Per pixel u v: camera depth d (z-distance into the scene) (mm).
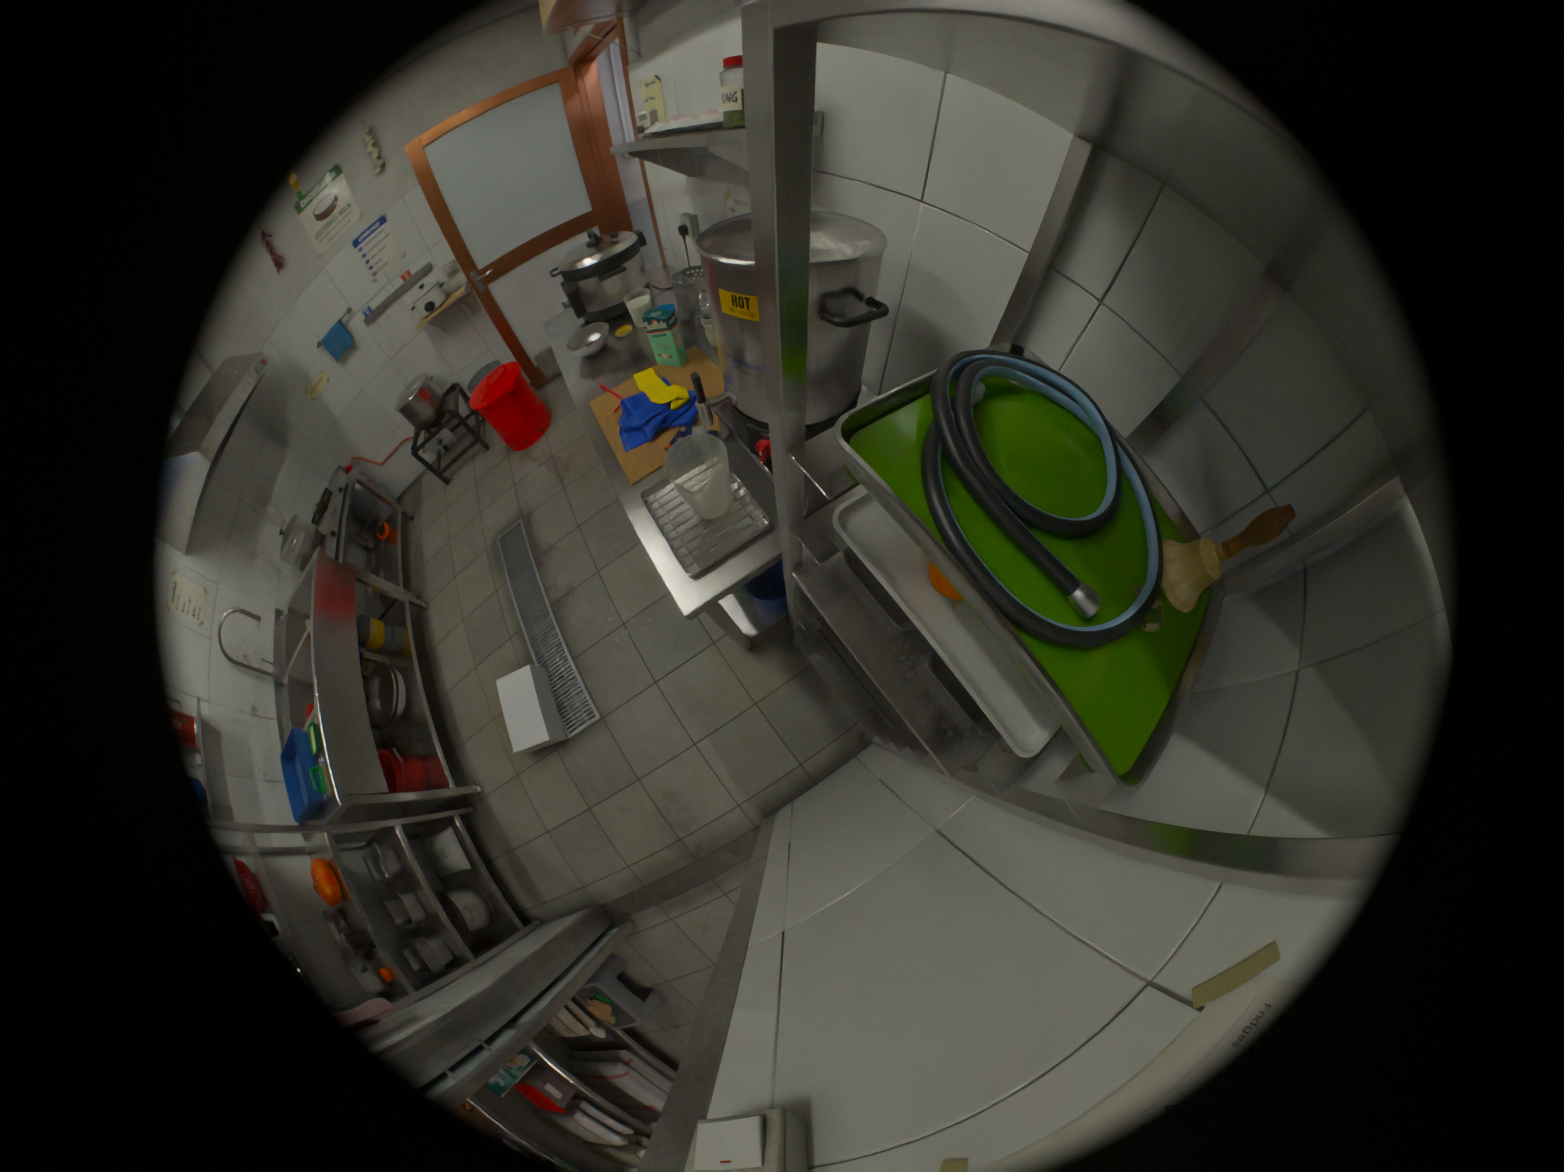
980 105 167
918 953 233
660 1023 745
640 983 854
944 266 420
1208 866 79
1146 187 121
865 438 305
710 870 1133
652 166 733
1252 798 99
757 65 54
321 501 865
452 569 1550
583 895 1024
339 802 350
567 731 1304
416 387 1214
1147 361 269
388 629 1157
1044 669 222
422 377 1247
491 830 1076
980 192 282
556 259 1399
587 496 1714
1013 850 307
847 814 789
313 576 619
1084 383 367
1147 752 204
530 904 952
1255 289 92
